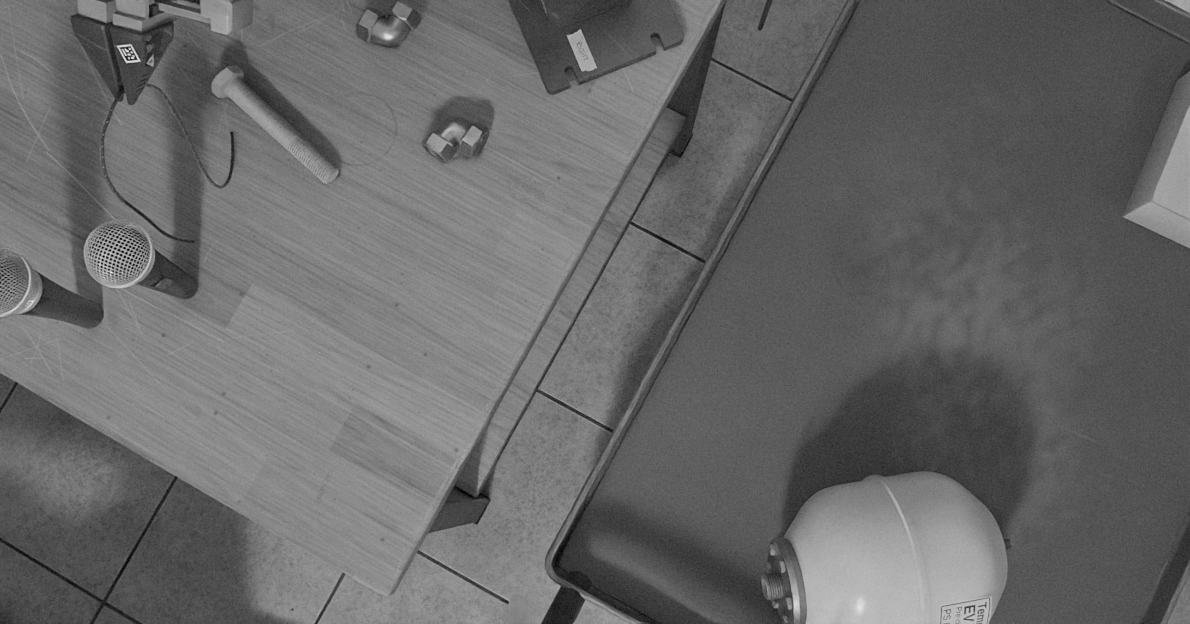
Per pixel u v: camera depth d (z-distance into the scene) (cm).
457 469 96.0
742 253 100.4
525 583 174.6
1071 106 102.2
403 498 95.6
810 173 101.4
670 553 96.5
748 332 99.3
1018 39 103.2
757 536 96.7
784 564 86.4
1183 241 99.3
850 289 99.8
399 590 174.6
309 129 100.5
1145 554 96.2
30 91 101.3
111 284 83.8
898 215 100.8
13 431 178.7
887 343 99.1
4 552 175.8
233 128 100.6
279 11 102.2
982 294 99.7
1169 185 95.4
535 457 177.5
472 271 98.5
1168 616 92.4
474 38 101.6
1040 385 98.4
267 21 102.0
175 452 96.3
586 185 99.5
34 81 101.4
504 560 175.2
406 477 95.9
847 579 83.2
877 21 103.5
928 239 100.4
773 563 90.0
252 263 98.7
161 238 99.1
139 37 75.2
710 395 98.5
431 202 99.4
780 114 185.4
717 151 184.6
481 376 97.1
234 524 176.3
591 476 94.5
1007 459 97.5
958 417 98.1
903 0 103.8
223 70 98.5
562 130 100.3
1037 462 97.4
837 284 99.9
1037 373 98.6
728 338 99.2
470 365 97.2
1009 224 100.6
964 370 98.7
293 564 175.3
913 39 103.2
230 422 96.7
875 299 99.7
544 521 176.0
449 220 99.2
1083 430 97.8
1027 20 103.4
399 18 99.4
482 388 96.9
